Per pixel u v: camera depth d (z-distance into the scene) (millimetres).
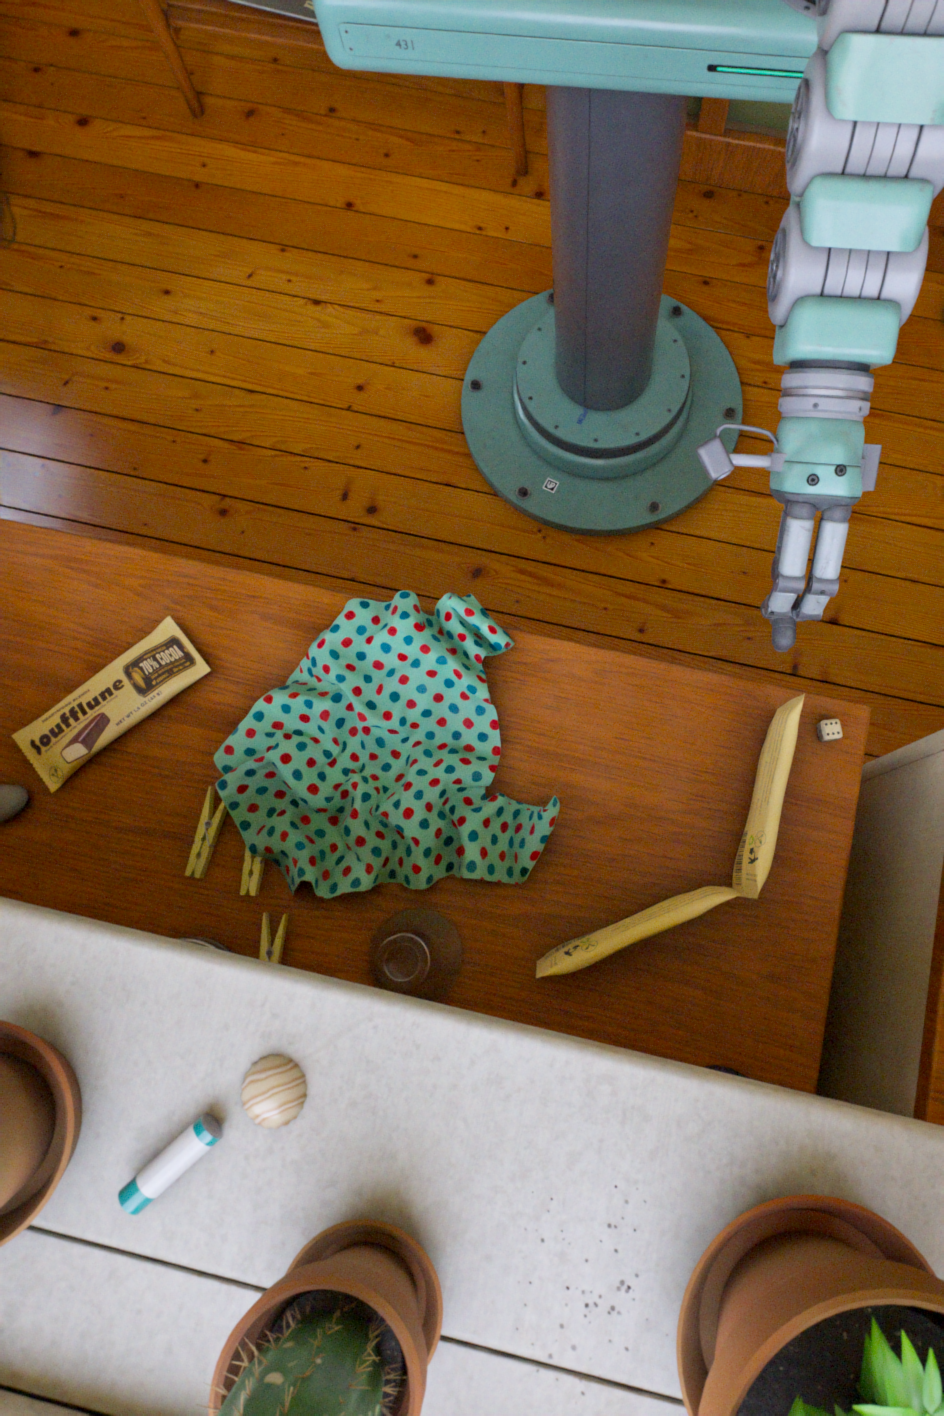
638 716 688
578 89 886
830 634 1480
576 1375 376
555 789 674
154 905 653
